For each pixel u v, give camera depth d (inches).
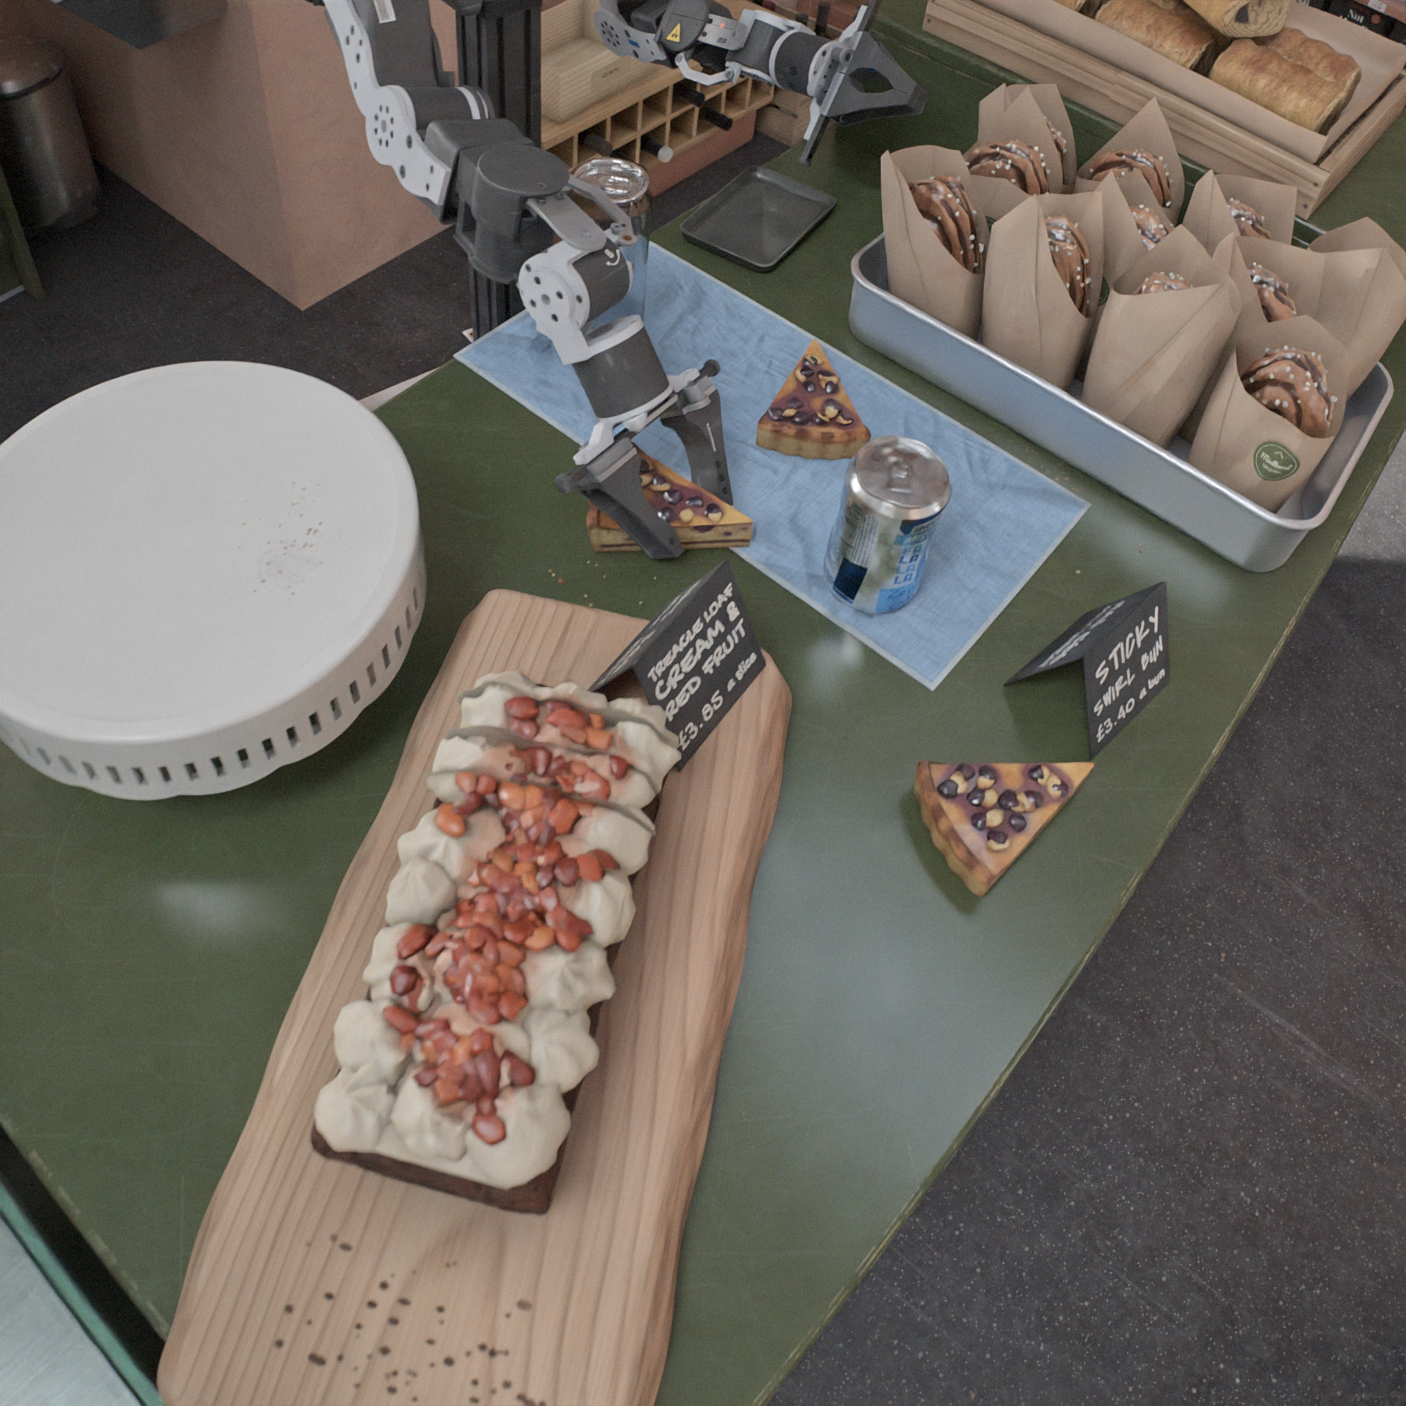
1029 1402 49.78
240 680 25.78
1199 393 35.07
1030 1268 53.75
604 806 24.45
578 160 95.94
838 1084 25.53
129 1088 24.52
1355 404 39.73
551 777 24.68
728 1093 25.32
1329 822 70.31
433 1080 20.21
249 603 27.12
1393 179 40.53
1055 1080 59.88
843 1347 51.34
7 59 92.10
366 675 27.54
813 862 29.00
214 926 27.08
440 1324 20.72
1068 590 34.89
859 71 42.37
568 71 89.33
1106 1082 59.83
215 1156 23.76
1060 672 32.98
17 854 27.83
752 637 30.19
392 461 30.08
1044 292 35.84
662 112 101.25
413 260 100.85
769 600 34.12
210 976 26.31
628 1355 20.58
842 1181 24.17
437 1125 20.01
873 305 39.86
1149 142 39.35
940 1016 26.60
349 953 25.37
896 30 44.98
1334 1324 51.76
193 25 77.31
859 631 33.50
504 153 33.07
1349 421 37.20
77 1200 22.91
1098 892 28.72
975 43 43.49
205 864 28.07
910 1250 54.27
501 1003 21.28
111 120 101.98
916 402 39.64
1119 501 37.33
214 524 28.56
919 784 29.51
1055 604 34.53
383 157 35.88
